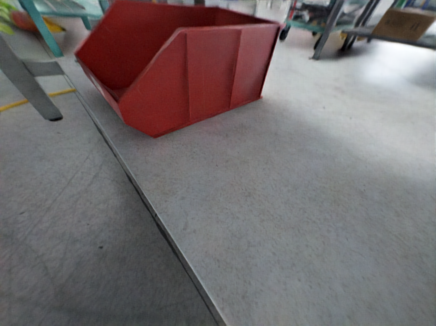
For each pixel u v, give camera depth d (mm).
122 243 365
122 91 442
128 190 453
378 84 1197
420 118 892
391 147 388
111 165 505
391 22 1304
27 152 510
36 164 484
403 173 332
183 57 276
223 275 189
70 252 347
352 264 211
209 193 260
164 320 292
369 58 1666
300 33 2348
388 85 1195
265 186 280
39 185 441
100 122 353
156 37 432
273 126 404
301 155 342
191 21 463
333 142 383
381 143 396
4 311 288
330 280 197
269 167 310
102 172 485
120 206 421
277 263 203
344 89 1096
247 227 229
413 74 1392
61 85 790
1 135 545
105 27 365
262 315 170
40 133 568
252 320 167
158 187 259
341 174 315
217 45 303
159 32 430
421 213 273
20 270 324
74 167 488
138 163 288
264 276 192
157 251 360
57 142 548
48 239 360
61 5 973
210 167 297
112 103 287
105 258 344
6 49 464
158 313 297
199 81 326
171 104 317
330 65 1436
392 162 352
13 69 490
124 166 507
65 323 283
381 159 356
